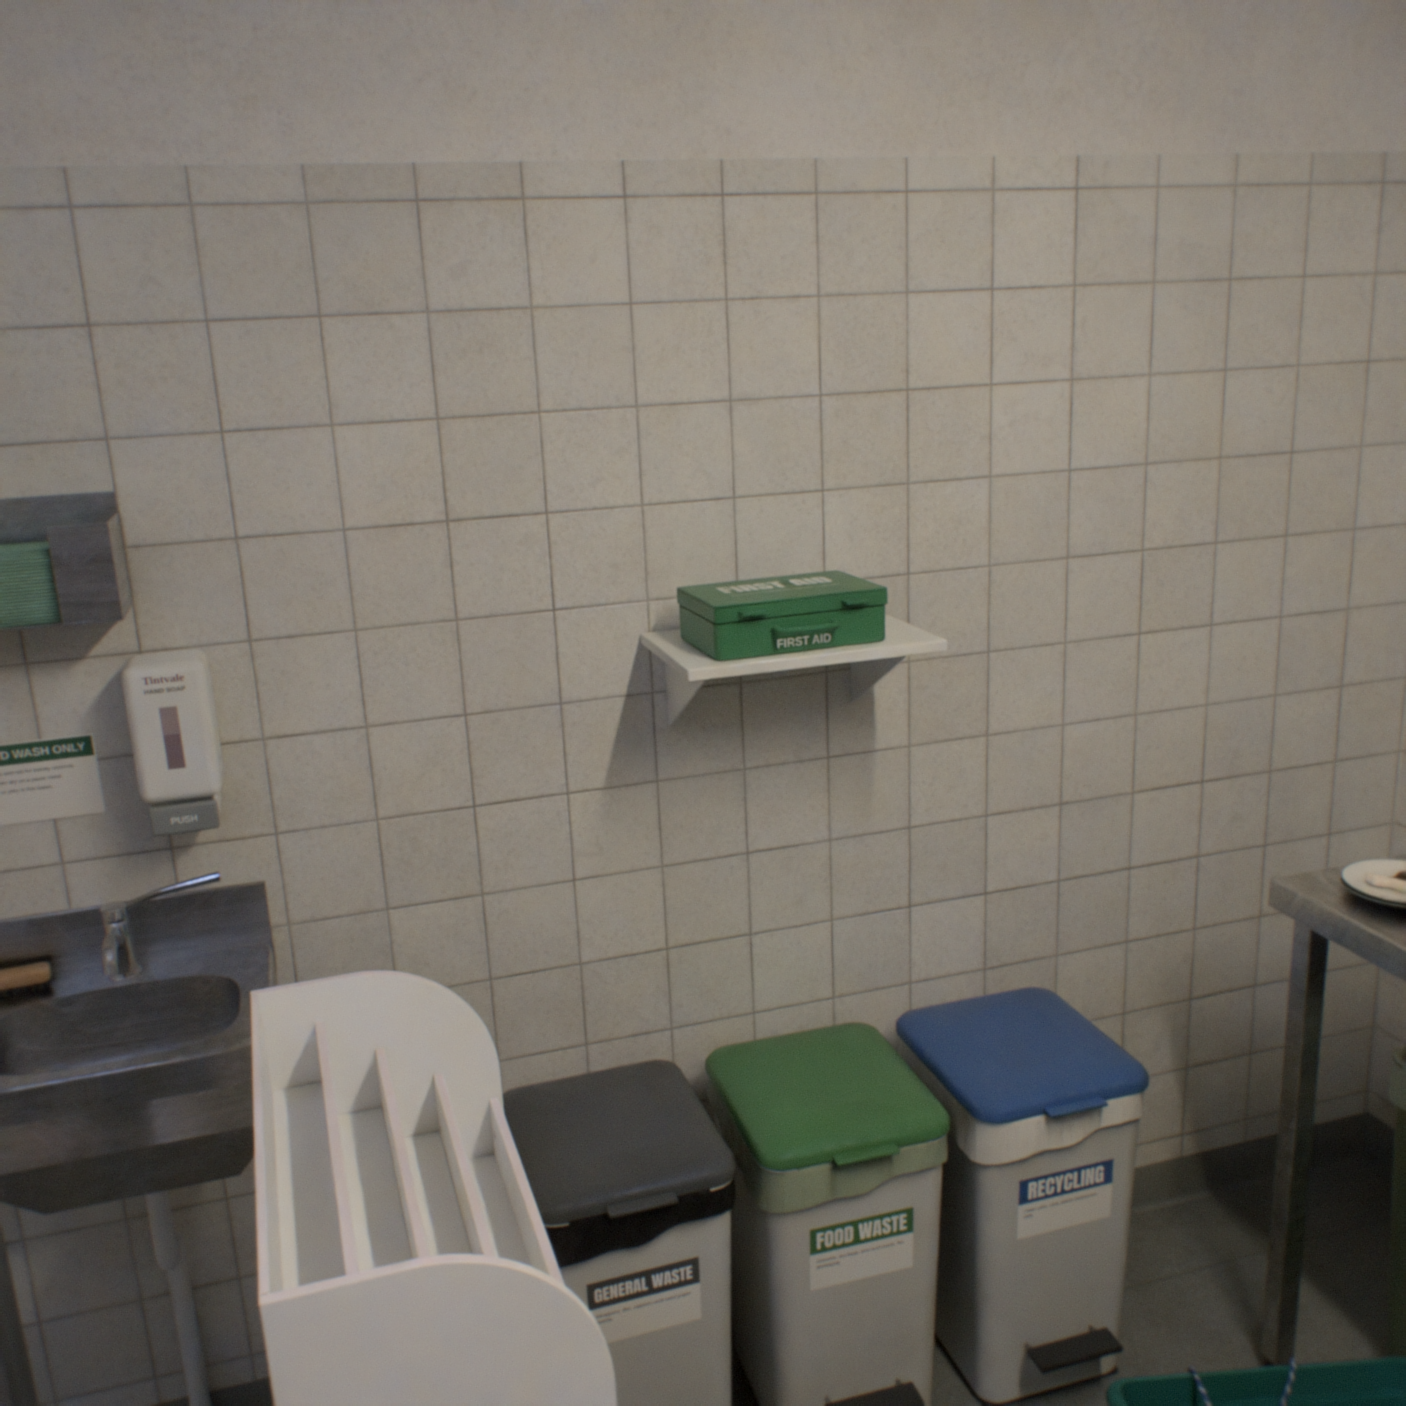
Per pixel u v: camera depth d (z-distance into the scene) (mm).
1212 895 2627
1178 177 2243
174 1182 1928
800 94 2037
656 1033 2345
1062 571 2358
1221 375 2356
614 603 2138
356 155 1881
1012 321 2219
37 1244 2116
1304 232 2336
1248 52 2232
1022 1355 2255
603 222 1993
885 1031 2482
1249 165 2275
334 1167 1431
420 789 2119
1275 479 2440
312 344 1918
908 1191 2088
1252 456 2414
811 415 2157
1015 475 2287
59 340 1825
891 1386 2152
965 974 2503
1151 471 2362
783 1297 2085
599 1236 1933
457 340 1974
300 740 2047
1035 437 2281
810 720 2286
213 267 1858
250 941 2086
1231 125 2255
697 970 2339
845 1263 2091
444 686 2091
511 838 2182
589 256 1999
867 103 2070
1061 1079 2148
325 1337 1178
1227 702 2528
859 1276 2106
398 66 1870
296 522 1969
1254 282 2331
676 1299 2016
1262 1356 2366
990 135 2138
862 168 2086
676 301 2052
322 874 2106
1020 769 2431
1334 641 2566
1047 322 2237
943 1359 2393
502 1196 1772
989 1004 2387
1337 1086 2847
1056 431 2290
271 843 2071
